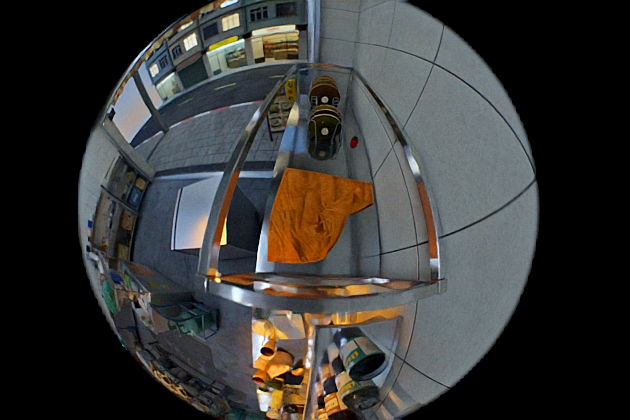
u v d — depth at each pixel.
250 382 0.781
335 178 0.524
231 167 0.215
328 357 0.188
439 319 0.120
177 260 1.504
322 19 0.297
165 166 2.299
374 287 0.421
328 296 0.155
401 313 0.238
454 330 0.073
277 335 0.613
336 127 0.522
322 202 0.484
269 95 0.330
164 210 1.827
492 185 0.071
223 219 0.195
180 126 3.065
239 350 1.066
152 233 1.628
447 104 0.122
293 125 0.658
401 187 0.337
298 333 0.624
